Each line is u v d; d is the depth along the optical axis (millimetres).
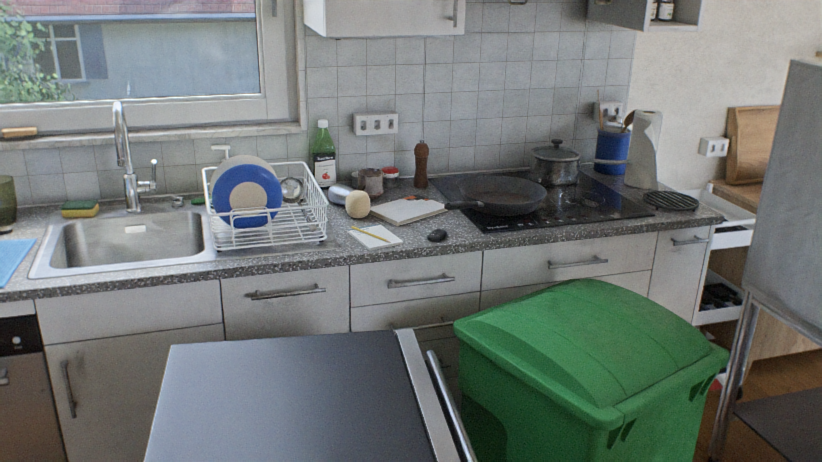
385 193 2410
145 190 2188
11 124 2157
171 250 2241
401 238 2056
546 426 1696
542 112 2638
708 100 2847
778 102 2956
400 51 2393
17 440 1899
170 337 1909
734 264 2898
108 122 2238
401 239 2050
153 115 2271
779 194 2107
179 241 2239
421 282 2027
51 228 2062
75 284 1749
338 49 2329
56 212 2176
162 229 2211
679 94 2796
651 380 1664
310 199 2215
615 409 1561
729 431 2721
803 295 2055
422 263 2054
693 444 1895
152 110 2264
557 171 2477
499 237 2079
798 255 2064
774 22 2800
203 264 1868
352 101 2409
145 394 1951
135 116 2256
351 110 2420
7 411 1860
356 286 2018
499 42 2485
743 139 2926
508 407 1799
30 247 1930
